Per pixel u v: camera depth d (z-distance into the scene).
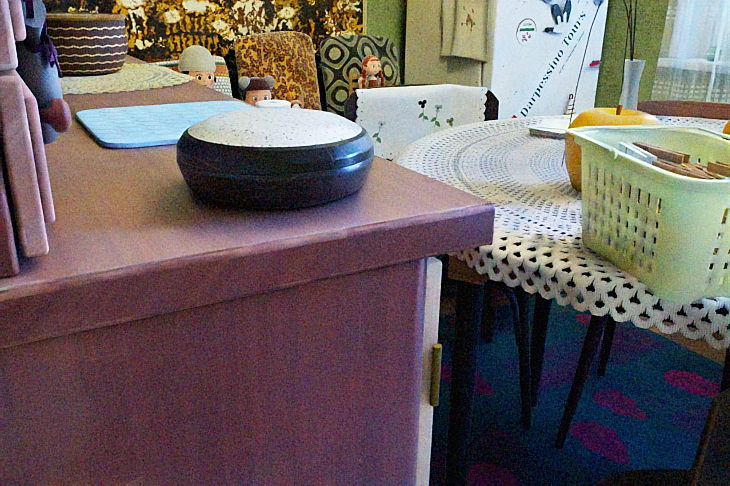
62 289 0.311
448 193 0.452
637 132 0.793
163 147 0.570
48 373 0.329
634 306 0.665
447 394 1.824
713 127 1.504
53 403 0.335
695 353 2.055
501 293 2.039
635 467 1.554
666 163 0.674
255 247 0.357
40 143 0.319
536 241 0.767
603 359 1.890
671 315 0.654
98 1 2.188
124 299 0.328
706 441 0.419
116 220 0.389
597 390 1.854
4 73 0.297
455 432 1.068
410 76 2.704
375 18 2.720
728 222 0.600
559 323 2.228
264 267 0.362
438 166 1.128
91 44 0.973
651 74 2.578
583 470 1.541
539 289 0.741
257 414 0.400
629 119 0.913
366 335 0.424
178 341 0.359
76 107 0.752
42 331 0.313
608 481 0.843
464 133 1.380
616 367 1.970
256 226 0.383
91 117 0.670
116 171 0.493
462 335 1.004
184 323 0.357
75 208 0.409
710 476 0.427
